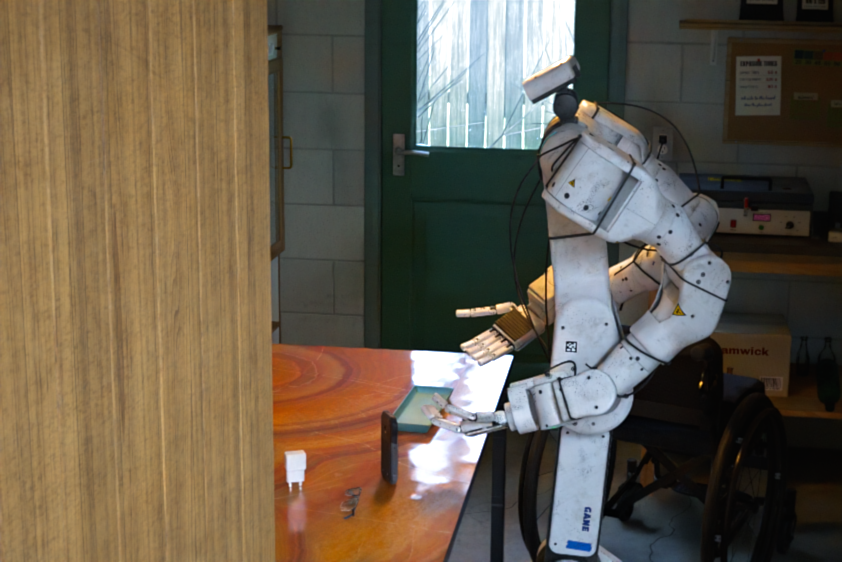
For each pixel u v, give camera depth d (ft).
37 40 3.803
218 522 5.203
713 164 17.437
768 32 17.007
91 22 4.072
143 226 4.473
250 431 5.440
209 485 5.102
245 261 5.280
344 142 18.058
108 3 4.158
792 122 17.154
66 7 3.934
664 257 8.861
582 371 9.382
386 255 18.300
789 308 17.675
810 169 17.277
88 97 4.086
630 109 17.443
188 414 4.891
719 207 15.933
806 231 15.843
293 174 18.246
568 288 9.407
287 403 10.877
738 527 14.192
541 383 9.113
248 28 5.155
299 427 10.375
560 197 8.638
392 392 11.149
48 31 3.853
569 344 9.351
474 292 18.247
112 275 4.300
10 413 3.803
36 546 3.977
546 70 9.193
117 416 4.392
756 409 13.474
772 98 17.126
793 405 16.207
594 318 9.298
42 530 4.003
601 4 17.232
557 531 9.826
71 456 4.134
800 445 18.025
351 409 10.760
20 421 3.854
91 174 4.135
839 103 17.015
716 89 17.240
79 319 4.126
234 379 5.256
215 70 4.908
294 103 18.046
